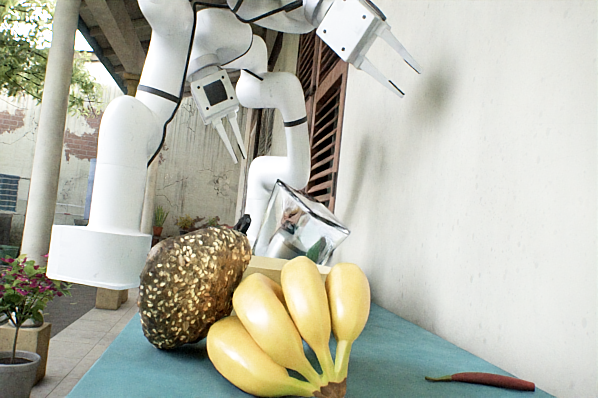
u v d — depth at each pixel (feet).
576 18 1.685
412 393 1.317
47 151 9.216
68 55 9.426
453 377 1.473
